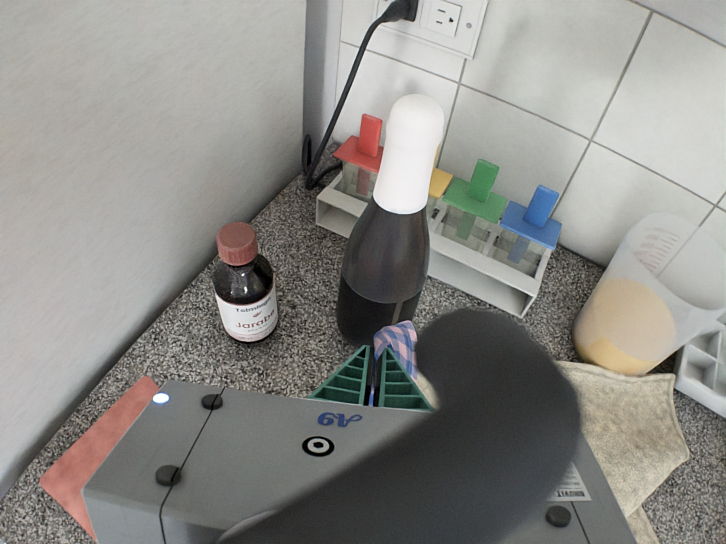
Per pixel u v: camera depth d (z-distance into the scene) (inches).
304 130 26.01
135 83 12.61
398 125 10.85
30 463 14.11
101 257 14.77
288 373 17.38
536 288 18.67
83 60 10.57
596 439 16.04
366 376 7.24
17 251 11.41
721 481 15.88
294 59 19.48
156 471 4.02
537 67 17.15
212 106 16.36
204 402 5.15
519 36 16.63
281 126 21.38
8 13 8.02
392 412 5.46
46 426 15.30
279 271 20.04
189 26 13.29
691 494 15.55
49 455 14.34
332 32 20.66
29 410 14.16
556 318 19.99
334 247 21.09
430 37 18.30
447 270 20.80
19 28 8.47
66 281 13.69
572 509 4.04
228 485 4.08
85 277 14.44
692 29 13.06
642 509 15.05
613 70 15.63
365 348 8.21
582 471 4.57
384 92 21.61
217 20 14.22
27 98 9.63
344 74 21.94
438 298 20.02
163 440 4.54
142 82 12.84
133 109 13.07
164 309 19.67
